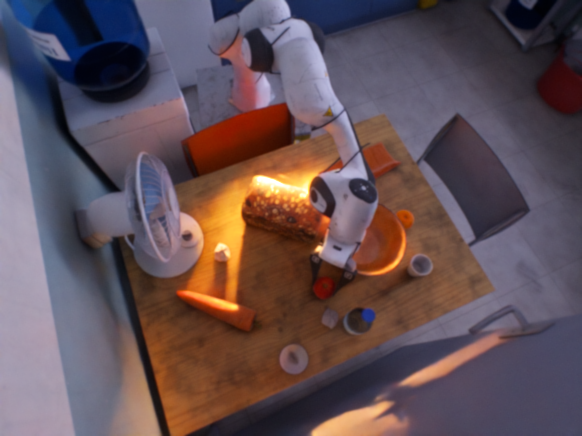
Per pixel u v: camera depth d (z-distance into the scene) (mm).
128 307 1073
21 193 703
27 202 714
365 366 1658
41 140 895
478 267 1130
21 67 939
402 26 2550
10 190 668
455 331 1770
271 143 1393
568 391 417
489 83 2372
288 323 1053
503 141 2201
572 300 1841
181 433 941
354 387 1219
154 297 1072
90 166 1224
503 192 1186
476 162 1254
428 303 1084
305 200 1067
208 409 964
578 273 1896
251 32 891
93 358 743
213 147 1275
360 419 762
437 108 2283
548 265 1909
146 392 960
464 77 2386
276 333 1042
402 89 2334
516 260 1915
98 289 903
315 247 1143
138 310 1057
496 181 1203
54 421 545
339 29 2485
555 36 2468
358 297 1086
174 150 1284
